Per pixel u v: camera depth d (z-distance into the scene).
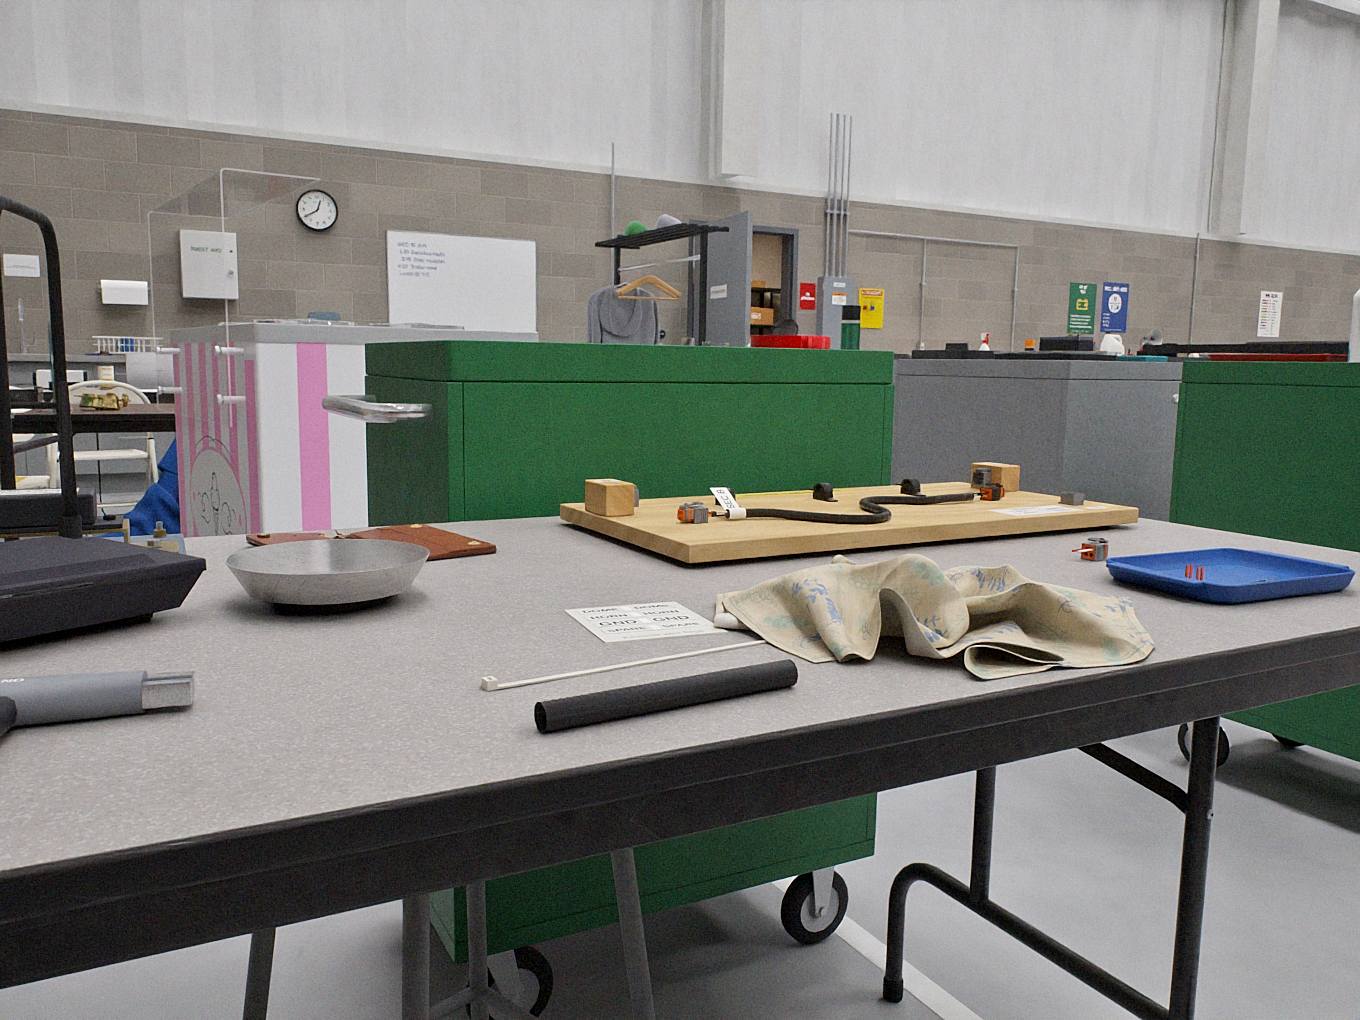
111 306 7.307
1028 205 11.349
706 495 1.443
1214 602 0.858
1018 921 1.329
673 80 9.254
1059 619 0.719
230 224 7.596
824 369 1.509
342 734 0.528
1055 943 1.279
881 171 10.378
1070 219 11.525
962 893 1.407
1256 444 2.265
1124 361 2.792
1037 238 11.329
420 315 8.308
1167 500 2.944
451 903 1.351
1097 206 11.903
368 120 8.095
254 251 7.693
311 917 0.469
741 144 9.157
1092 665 0.669
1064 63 11.398
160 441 7.026
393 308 8.203
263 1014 1.014
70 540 0.774
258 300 7.748
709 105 9.411
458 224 8.372
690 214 9.331
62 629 0.682
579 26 8.791
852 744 0.564
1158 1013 1.147
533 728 0.541
